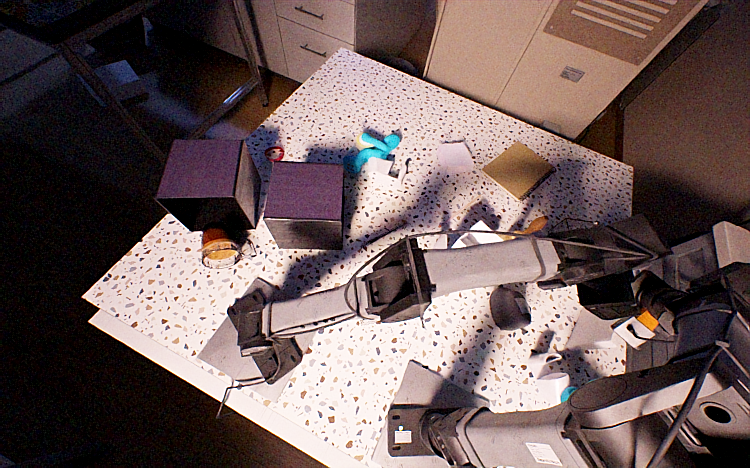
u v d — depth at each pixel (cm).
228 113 186.9
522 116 120.8
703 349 23.4
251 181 68.3
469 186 84.6
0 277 127.1
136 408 111.3
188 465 105.4
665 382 22.7
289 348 57.5
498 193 84.6
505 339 65.1
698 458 24.1
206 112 185.2
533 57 101.9
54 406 108.8
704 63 164.8
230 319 58.8
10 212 140.9
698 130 147.6
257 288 63.2
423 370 59.3
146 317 58.8
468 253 36.0
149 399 113.1
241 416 113.9
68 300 126.0
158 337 57.4
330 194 59.9
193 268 64.5
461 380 60.1
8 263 130.1
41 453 102.4
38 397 109.5
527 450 32.0
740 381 22.0
